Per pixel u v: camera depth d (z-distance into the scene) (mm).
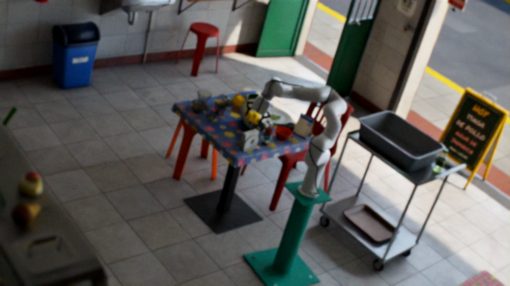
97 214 4322
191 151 5268
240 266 4216
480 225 5299
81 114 5360
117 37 6096
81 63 5599
